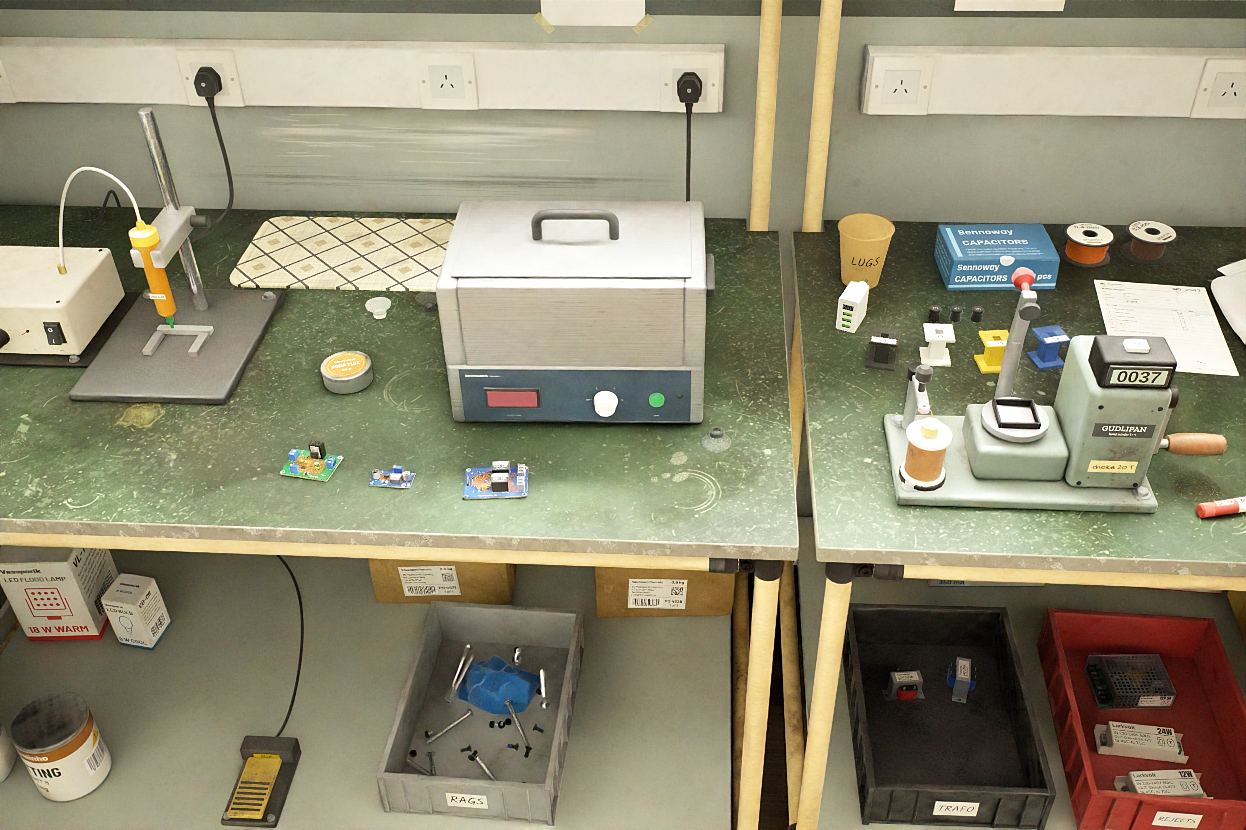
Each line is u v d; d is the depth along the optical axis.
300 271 1.719
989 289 1.655
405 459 1.388
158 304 1.508
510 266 1.326
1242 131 1.734
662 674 1.966
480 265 1.329
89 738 1.769
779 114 1.765
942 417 1.411
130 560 2.197
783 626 2.024
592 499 1.327
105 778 1.822
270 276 1.709
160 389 1.484
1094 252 1.691
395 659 2.000
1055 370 1.505
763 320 1.606
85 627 2.026
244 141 1.852
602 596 2.033
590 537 1.279
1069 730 1.760
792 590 2.088
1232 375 1.489
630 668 1.977
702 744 1.855
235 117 1.827
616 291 1.300
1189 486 1.328
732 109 1.765
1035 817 1.668
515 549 1.294
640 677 1.962
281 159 1.866
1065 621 1.891
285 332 1.602
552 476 1.359
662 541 1.273
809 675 1.909
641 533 1.283
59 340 1.532
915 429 1.295
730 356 1.541
